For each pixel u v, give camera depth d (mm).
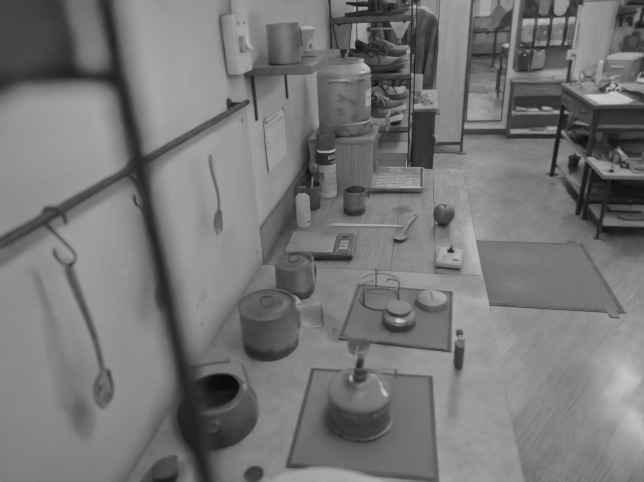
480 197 4078
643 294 2681
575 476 1697
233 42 1051
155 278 135
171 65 846
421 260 1354
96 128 658
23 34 94
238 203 1184
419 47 3742
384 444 796
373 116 2405
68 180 610
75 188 623
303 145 1860
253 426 835
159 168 821
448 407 865
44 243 575
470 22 4677
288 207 1629
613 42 6118
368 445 796
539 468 1732
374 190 1848
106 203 686
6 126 516
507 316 2557
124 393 747
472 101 5757
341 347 1029
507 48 5452
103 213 680
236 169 1163
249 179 1254
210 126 922
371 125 1851
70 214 616
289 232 1561
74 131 617
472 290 1204
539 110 5570
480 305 1144
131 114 116
